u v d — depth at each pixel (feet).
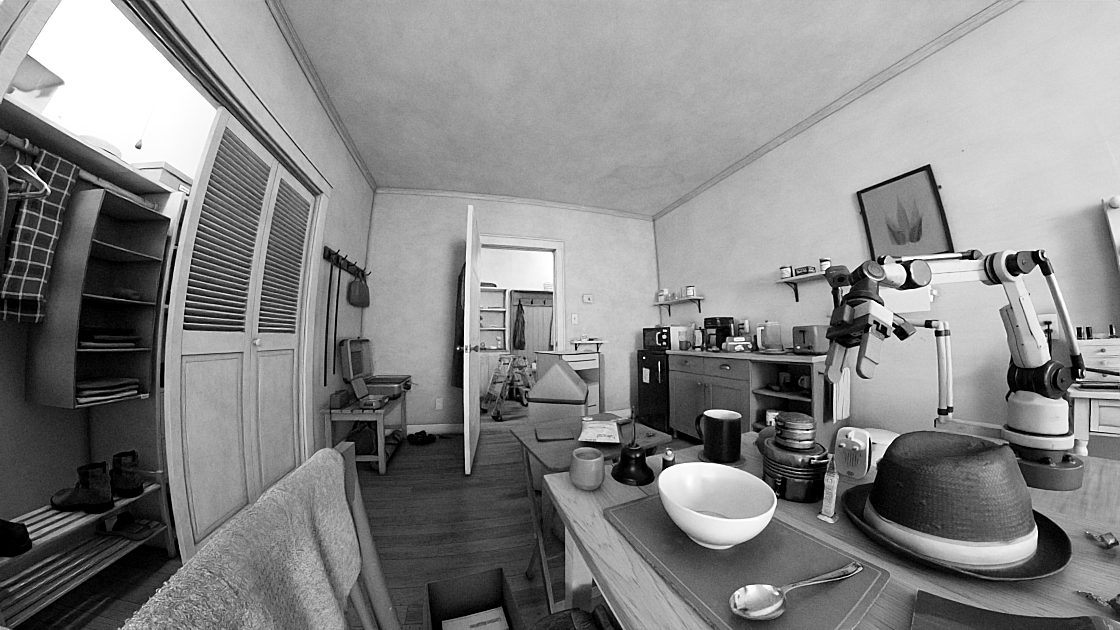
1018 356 0.864
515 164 7.909
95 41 1.605
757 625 0.537
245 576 0.344
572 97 5.393
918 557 0.520
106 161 1.858
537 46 4.194
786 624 0.513
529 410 5.479
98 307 2.206
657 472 1.609
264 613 0.348
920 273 1.097
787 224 6.032
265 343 3.964
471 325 6.813
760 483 0.987
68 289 1.576
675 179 8.471
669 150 7.025
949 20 2.037
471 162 7.739
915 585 0.473
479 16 3.600
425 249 9.082
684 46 3.975
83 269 1.653
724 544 0.818
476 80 4.907
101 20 1.564
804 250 5.641
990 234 2.352
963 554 0.448
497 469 6.264
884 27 2.630
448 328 9.009
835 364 1.240
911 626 0.357
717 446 1.628
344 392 5.943
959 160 2.621
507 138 6.743
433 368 8.751
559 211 10.491
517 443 7.949
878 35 2.793
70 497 1.343
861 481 1.106
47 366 1.413
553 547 3.648
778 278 6.337
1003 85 1.782
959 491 0.525
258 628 0.321
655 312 11.105
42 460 1.456
